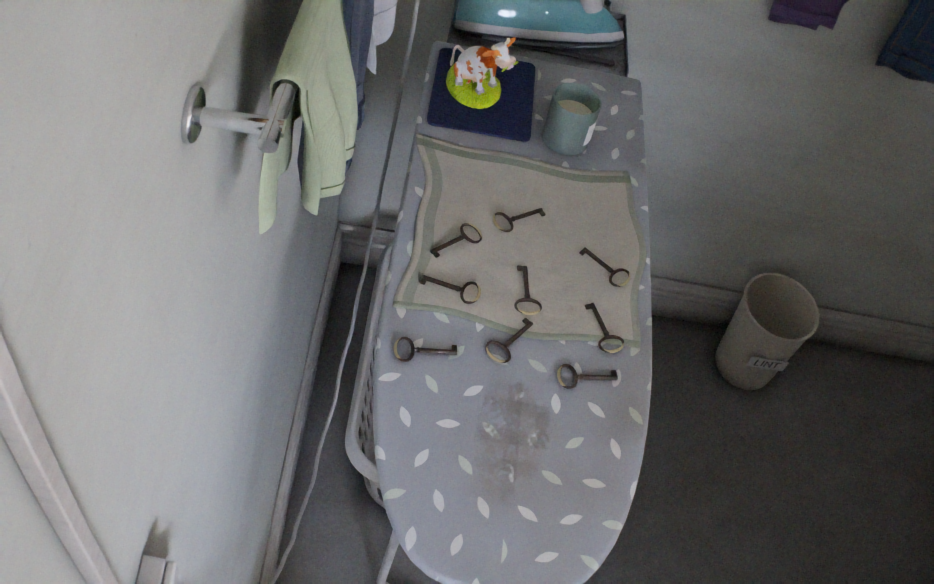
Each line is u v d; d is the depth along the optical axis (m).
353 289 2.305
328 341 2.204
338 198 2.151
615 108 1.496
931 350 2.408
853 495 2.152
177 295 0.752
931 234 2.082
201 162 0.756
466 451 1.090
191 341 0.834
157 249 0.665
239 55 0.820
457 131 1.407
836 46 1.713
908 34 1.581
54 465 0.452
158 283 0.684
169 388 0.772
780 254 2.197
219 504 1.121
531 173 1.376
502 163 1.379
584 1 1.531
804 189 2.023
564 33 1.561
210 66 0.721
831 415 2.289
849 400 2.326
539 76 1.514
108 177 0.524
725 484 2.127
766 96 1.835
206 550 1.063
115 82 0.502
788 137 1.912
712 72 1.806
